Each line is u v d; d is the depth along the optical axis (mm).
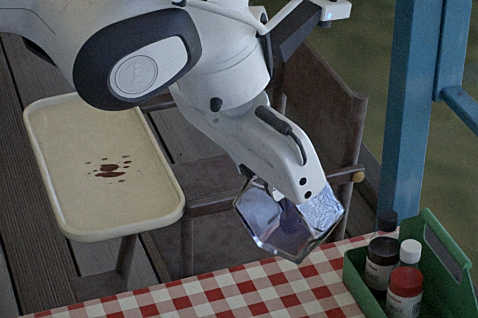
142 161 1774
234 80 915
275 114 956
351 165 1759
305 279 1539
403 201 2538
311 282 1533
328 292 1515
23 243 2741
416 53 2285
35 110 1905
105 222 1640
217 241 1867
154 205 1675
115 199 1688
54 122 1874
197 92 928
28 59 3536
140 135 1838
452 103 2324
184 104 1062
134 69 842
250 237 1876
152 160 1776
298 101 1935
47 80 3420
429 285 1455
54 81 3414
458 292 1370
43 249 2719
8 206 2868
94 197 1693
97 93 848
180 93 1017
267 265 1565
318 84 1837
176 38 846
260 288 1524
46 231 2783
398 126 2405
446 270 1392
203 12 859
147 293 1515
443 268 1400
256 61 921
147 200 1686
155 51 841
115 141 1824
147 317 1475
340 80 1761
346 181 1728
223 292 1517
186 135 3153
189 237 1720
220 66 902
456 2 2229
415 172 2495
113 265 2670
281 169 938
